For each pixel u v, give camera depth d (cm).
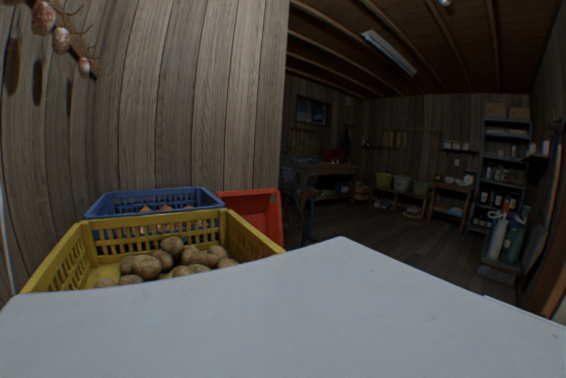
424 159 347.4
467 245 212.9
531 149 128.4
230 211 66.7
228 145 111.7
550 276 63.7
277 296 19.6
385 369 10.6
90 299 13.6
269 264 25.8
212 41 93.1
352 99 445.1
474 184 268.8
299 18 171.1
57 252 26.5
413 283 21.2
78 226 39.5
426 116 334.0
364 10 142.6
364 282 22.2
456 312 15.0
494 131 213.0
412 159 368.9
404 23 146.7
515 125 195.7
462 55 164.8
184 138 97.3
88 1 35.2
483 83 209.1
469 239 231.6
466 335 11.7
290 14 165.0
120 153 80.3
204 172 106.8
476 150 261.6
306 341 14.0
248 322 15.7
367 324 15.5
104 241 47.5
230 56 100.9
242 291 20.0
